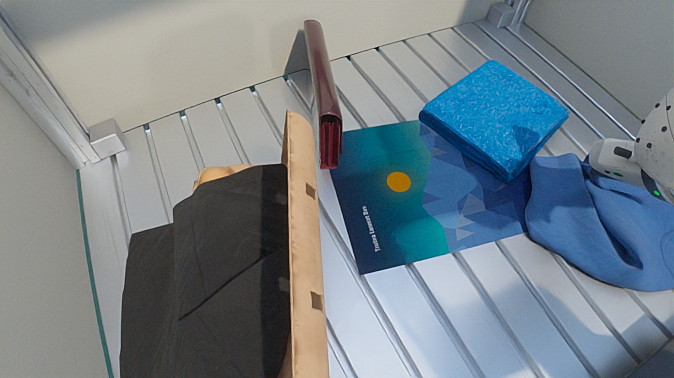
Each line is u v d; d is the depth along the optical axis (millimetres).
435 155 513
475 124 503
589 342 367
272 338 325
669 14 474
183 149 517
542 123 511
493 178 492
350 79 599
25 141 370
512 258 430
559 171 473
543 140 497
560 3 621
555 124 513
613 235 418
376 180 489
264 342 321
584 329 376
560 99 593
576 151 522
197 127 540
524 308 392
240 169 454
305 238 298
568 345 367
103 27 405
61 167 447
